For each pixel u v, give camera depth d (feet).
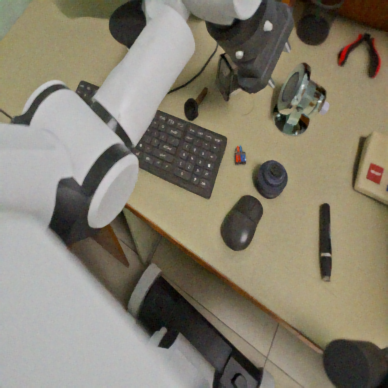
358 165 2.158
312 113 2.123
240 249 1.999
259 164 2.270
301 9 2.731
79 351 0.200
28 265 0.236
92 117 1.043
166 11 1.148
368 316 1.827
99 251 4.830
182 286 4.458
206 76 2.625
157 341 2.240
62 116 1.008
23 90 2.881
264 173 2.068
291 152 2.266
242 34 1.347
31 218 0.291
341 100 2.356
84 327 0.216
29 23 3.203
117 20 2.957
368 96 2.334
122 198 1.085
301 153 2.252
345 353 0.813
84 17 3.111
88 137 0.976
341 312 1.855
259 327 4.124
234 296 4.307
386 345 1.763
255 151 2.312
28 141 0.842
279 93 2.459
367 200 2.064
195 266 4.531
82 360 0.197
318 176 2.172
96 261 4.780
